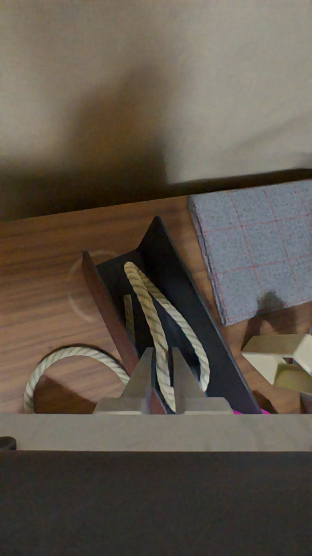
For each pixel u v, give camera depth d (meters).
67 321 0.287
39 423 0.074
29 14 0.176
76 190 0.400
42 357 0.275
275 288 0.340
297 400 0.328
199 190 0.511
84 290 0.298
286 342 0.265
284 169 0.516
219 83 0.273
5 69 0.206
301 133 0.406
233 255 0.336
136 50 0.218
